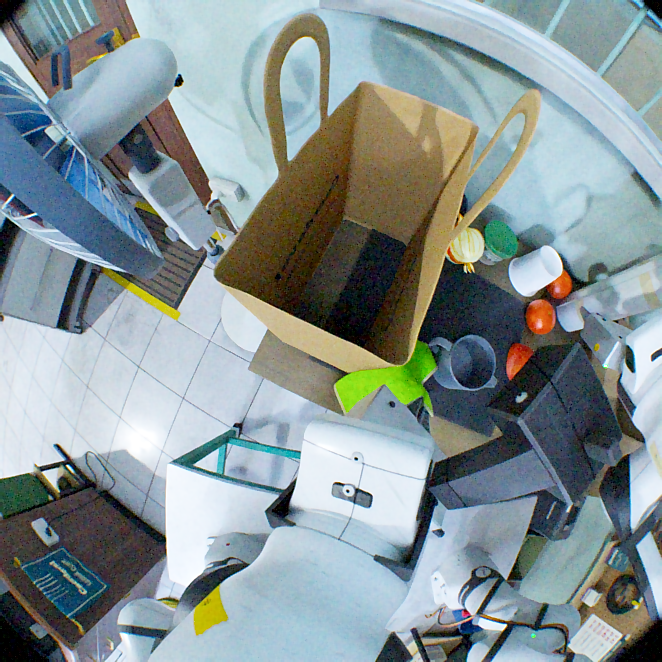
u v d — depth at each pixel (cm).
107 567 49.4
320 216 31.2
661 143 12.7
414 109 20.7
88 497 77.7
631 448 27.4
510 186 37.8
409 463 10.2
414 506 9.8
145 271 21.6
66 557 36.4
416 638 72.2
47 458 92.2
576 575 50.2
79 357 108.5
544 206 36.7
